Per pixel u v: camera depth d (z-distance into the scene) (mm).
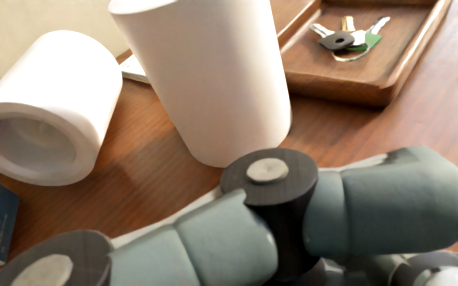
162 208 180
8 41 327
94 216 194
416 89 183
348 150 167
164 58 135
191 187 185
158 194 189
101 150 244
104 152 241
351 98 182
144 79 300
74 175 219
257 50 142
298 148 179
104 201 201
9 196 222
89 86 216
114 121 270
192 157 204
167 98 158
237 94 149
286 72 204
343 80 179
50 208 213
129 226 178
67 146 235
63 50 222
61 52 219
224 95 147
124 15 126
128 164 220
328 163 165
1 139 204
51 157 228
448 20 220
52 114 180
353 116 184
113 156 233
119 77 267
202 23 122
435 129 159
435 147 151
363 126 176
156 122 248
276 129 178
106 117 231
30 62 205
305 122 193
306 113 199
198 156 192
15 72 196
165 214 176
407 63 174
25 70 197
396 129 167
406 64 173
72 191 219
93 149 203
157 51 133
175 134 228
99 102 221
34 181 220
